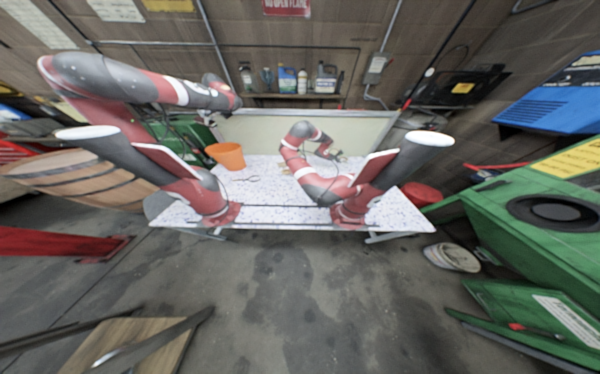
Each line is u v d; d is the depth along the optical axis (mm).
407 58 1176
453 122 1308
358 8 940
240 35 1051
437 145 228
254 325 804
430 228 652
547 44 812
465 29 1028
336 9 943
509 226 607
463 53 1148
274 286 964
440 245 1066
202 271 1036
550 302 546
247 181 960
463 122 1228
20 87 1363
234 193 848
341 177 445
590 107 572
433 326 811
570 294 510
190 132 1228
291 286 965
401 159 282
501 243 690
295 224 641
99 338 656
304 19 982
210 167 1698
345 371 677
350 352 726
